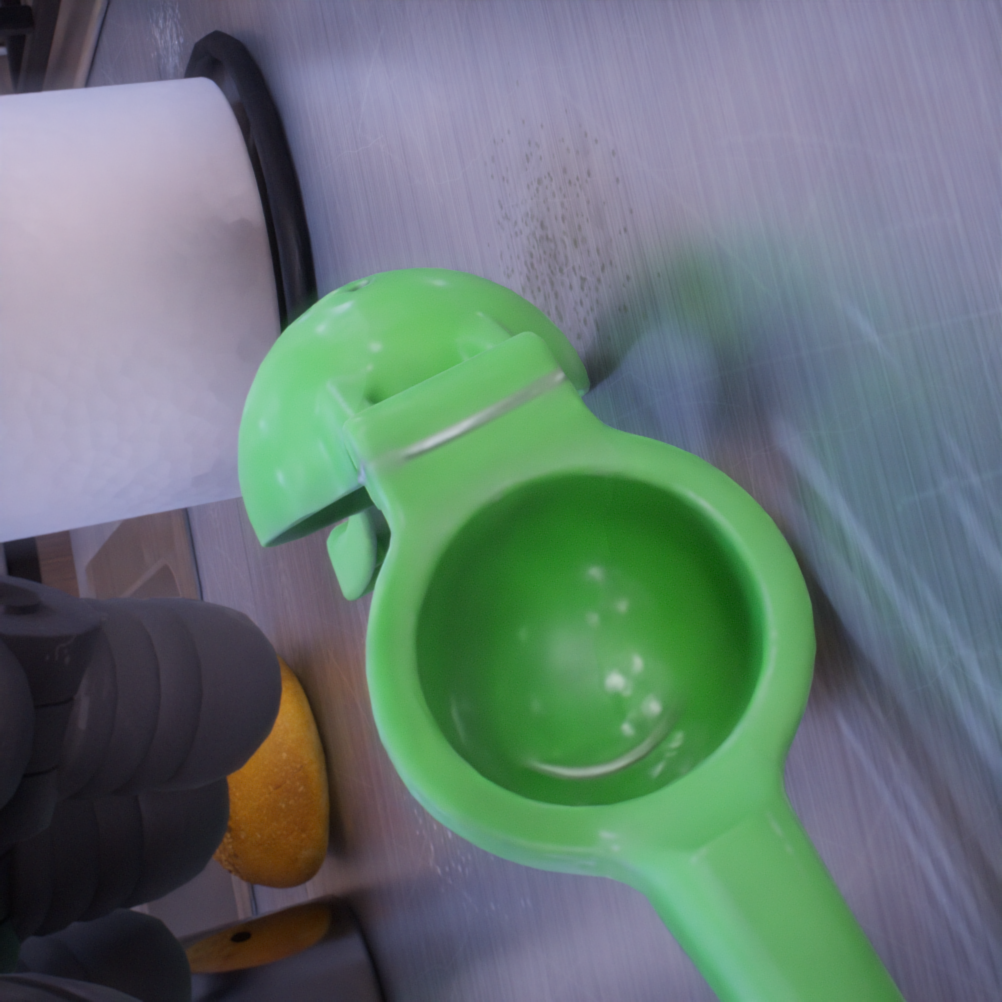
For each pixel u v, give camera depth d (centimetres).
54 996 5.9
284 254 49.9
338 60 45.3
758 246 26.4
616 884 34.9
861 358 24.2
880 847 25.3
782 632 25.3
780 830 23.0
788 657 25.0
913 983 25.0
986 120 21.0
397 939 51.0
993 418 21.6
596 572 28.1
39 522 51.4
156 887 13.7
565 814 23.7
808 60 24.4
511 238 35.7
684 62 27.8
